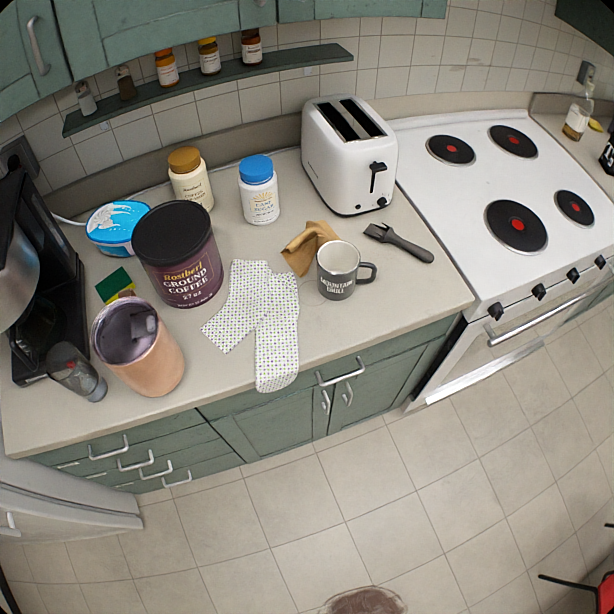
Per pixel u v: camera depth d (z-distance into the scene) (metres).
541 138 1.157
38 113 0.673
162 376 0.642
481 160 1.059
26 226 0.558
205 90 0.840
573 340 1.754
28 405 0.682
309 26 0.777
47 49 0.351
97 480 1.008
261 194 0.823
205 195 0.886
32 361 0.626
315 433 1.342
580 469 1.412
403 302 0.805
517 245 0.882
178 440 0.919
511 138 1.126
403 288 0.822
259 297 0.801
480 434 1.542
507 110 1.186
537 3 0.784
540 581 1.158
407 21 0.824
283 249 0.842
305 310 0.797
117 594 1.171
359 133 0.794
